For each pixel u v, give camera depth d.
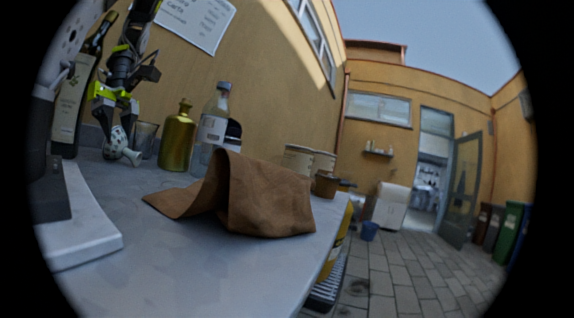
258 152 1.022
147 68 0.204
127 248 0.062
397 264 1.265
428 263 1.140
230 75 0.685
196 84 0.545
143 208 0.121
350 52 6.452
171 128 0.293
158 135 0.457
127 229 0.079
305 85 1.468
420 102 2.589
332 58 2.380
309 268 0.107
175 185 0.226
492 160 1.397
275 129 1.148
